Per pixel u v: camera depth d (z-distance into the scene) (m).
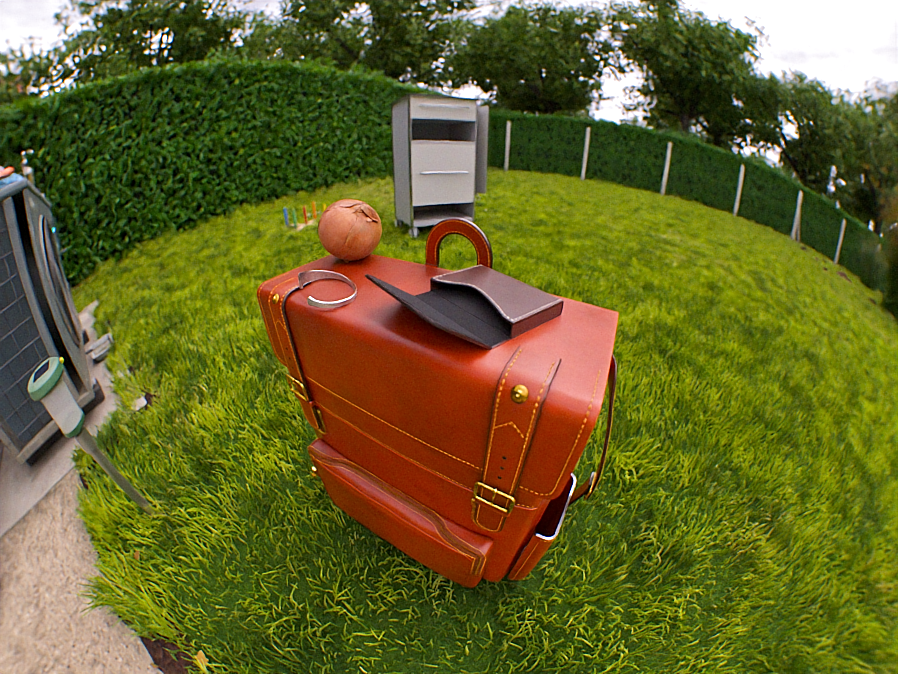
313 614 0.319
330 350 0.269
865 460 0.266
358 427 0.318
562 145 9.225
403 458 0.294
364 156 5.118
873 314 1.304
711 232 2.913
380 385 0.249
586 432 0.165
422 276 0.318
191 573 0.319
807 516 0.282
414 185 1.724
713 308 1.094
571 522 0.460
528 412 0.177
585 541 0.405
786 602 0.161
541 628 0.308
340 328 0.248
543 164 9.831
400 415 0.254
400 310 0.255
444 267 1.412
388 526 0.349
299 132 3.870
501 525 0.254
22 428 0.254
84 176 1.452
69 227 1.451
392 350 0.224
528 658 0.268
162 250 2.088
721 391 0.660
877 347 0.720
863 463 0.271
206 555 0.345
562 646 0.277
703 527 0.393
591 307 0.264
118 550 0.278
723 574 0.294
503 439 0.198
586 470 0.551
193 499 0.448
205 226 2.978
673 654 0.199
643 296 1.199
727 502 0.410
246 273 1.431
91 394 0.511
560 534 0.443
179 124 2.287
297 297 0.282
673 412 0.637
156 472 0.474
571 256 1.547
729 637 0.177
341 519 0.469
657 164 8.039
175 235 2.485
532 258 1.635
